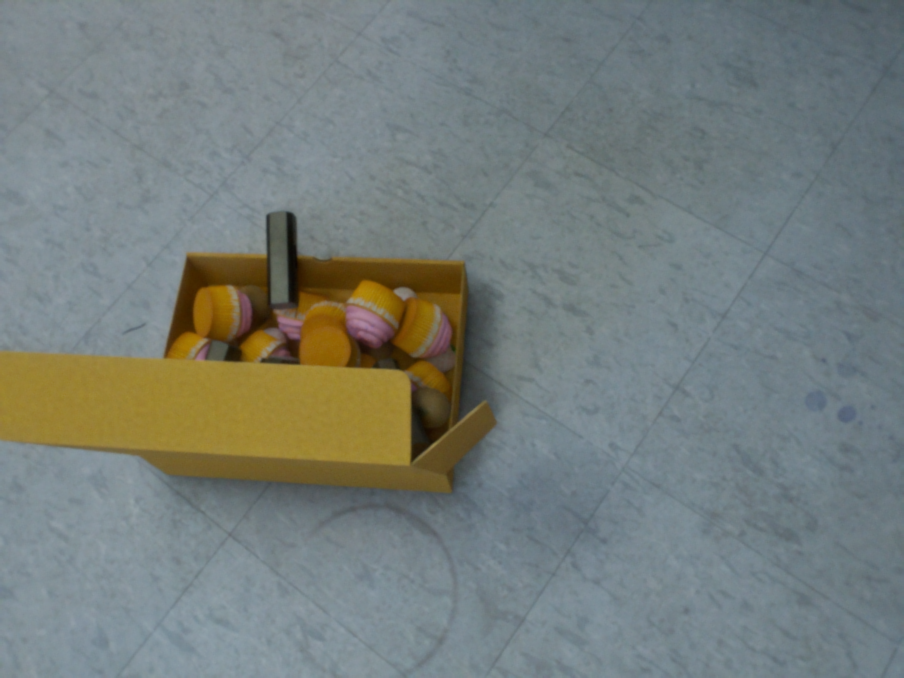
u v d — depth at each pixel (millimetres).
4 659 883
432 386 897
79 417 631
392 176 1066
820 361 927
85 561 915
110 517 931
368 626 864
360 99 1116
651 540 871
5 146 1138
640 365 944
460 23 1149
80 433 634
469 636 852
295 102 1123
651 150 1047
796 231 989
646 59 1100
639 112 1070
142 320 1020
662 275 982
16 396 632
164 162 1105
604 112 1075
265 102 1128
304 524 909
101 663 873
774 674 814
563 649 839
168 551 911
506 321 978
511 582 868
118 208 1084
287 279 917
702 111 1062
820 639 822
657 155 1044
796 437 898
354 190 1063
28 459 965
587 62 1106
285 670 855
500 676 835
